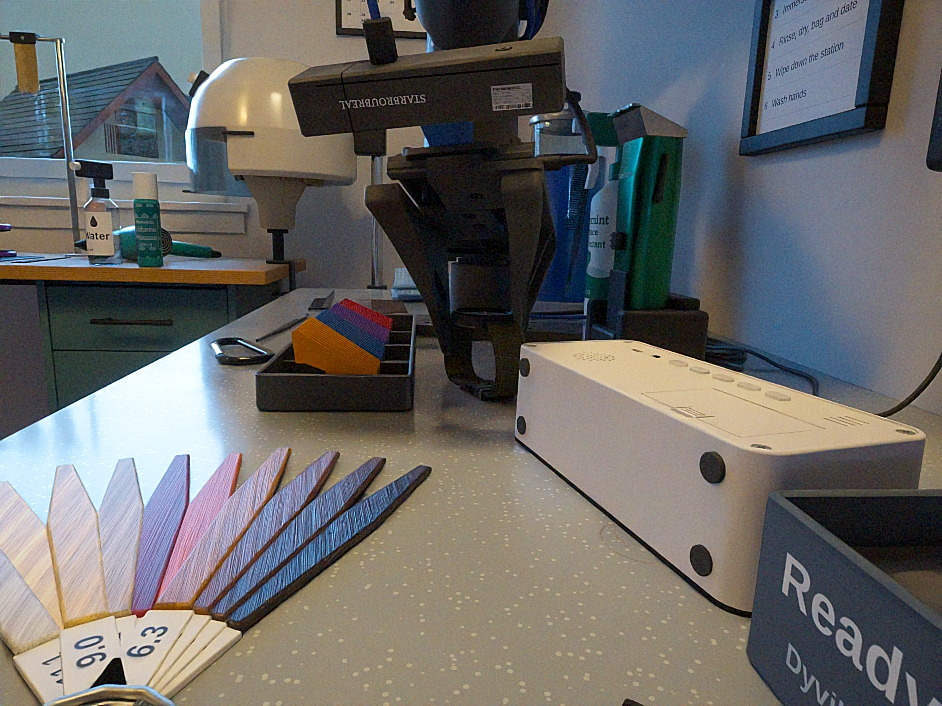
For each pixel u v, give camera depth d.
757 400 0.221
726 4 0.674
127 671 0.141
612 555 0.207
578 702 0.142
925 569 0.138
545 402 0.283
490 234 0.416
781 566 0.143
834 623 0.124
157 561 0.187
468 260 0.597
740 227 0.638
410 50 1.784
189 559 0.185
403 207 0.338
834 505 0.150
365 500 0.234
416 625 0.168
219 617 0.163
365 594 0.181
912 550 0.147
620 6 1.037
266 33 1.747
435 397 0.391
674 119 0.808
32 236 1.806
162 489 0.236
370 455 0.290
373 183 1.550
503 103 0.275
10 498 0.227
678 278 0.789
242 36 1.744
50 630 0.154
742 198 0.634
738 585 0.175
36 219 1.786
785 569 0.141
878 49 0.428
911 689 0.105
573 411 0.258
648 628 0.169
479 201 0.361
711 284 0.699
